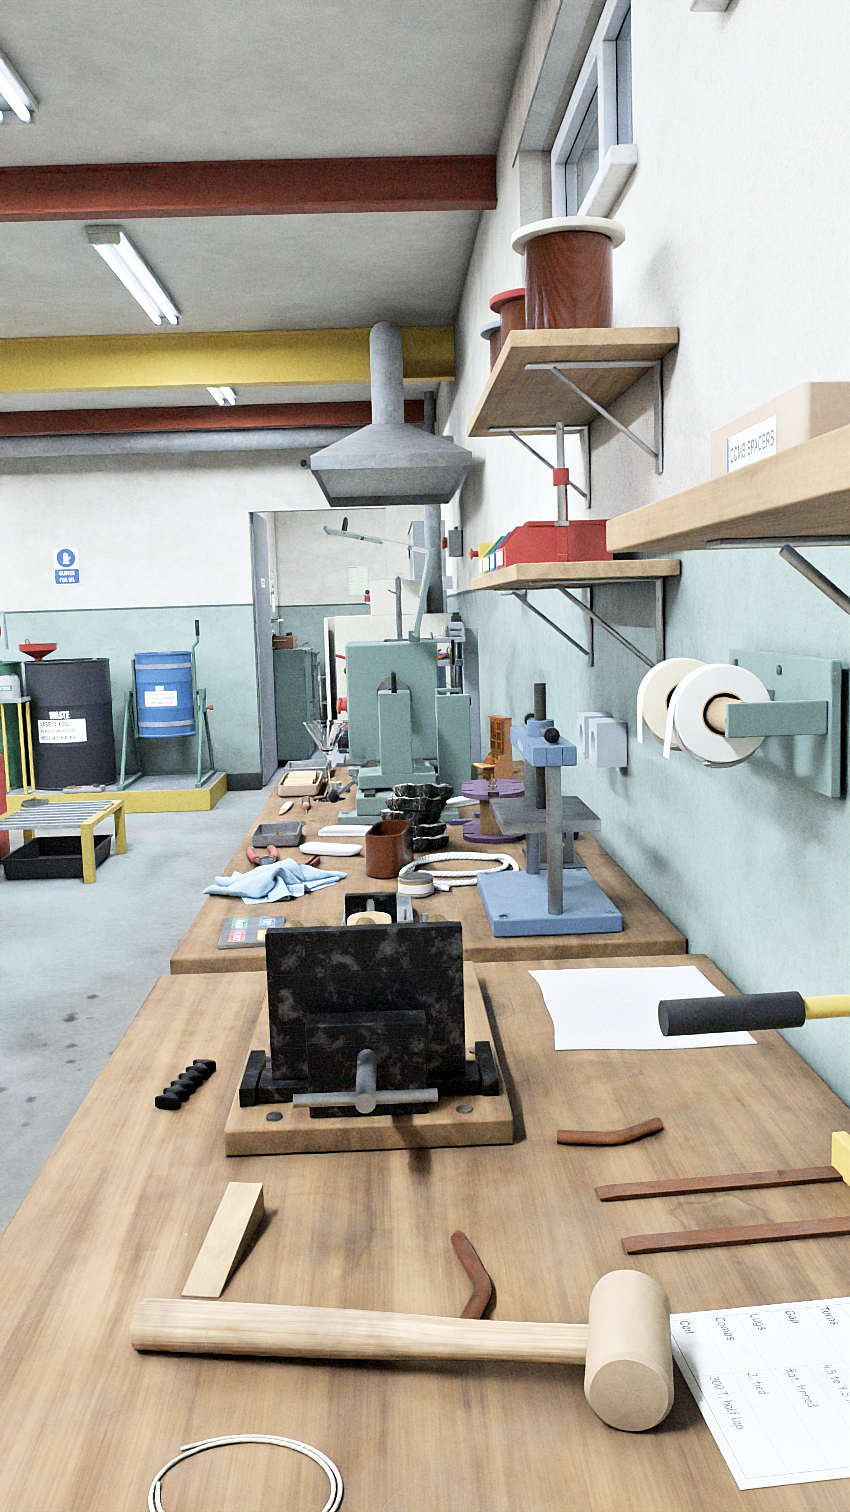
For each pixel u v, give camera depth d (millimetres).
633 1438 621
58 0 2613
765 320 1184
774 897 1221
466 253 4616
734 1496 577
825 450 399
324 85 3092
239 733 8690
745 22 1207
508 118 3270
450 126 3385
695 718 1069
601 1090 1072
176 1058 1182
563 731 2656
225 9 2681
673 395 1564
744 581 1286
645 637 1786
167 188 3623
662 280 1599
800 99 1063
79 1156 971
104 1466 612
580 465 2307
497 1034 1221
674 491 1578
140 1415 651
